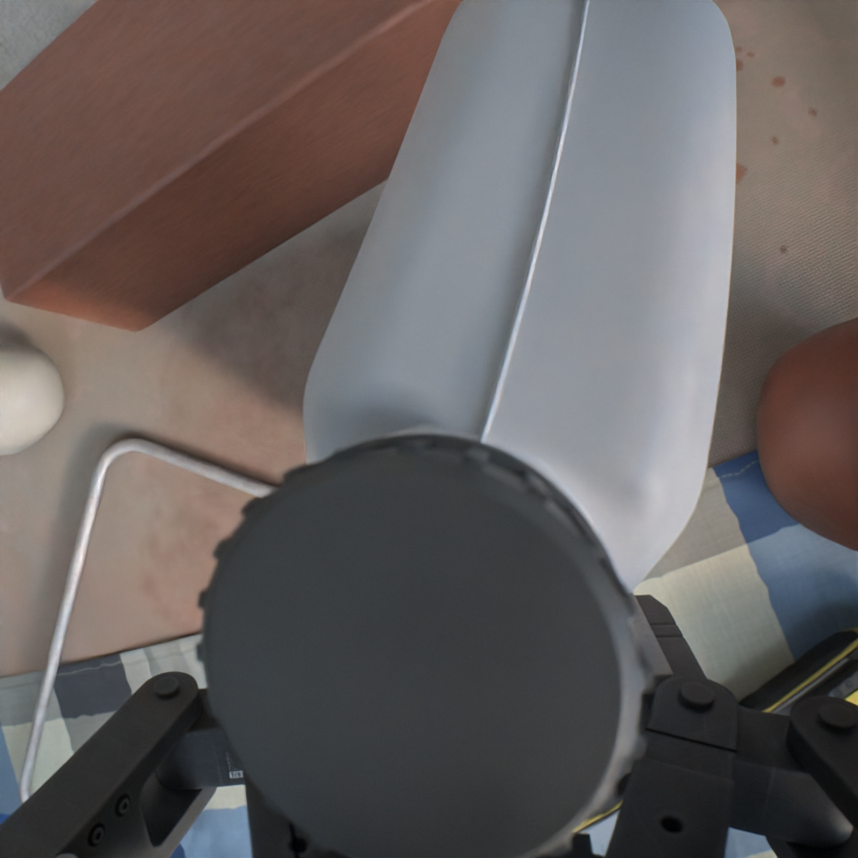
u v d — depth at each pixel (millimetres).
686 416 61
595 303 68
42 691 381
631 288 67
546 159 79
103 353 399
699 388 63
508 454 58
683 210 69
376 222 99
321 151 261
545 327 69
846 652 169
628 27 83
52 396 384
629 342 64
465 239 79
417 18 198
